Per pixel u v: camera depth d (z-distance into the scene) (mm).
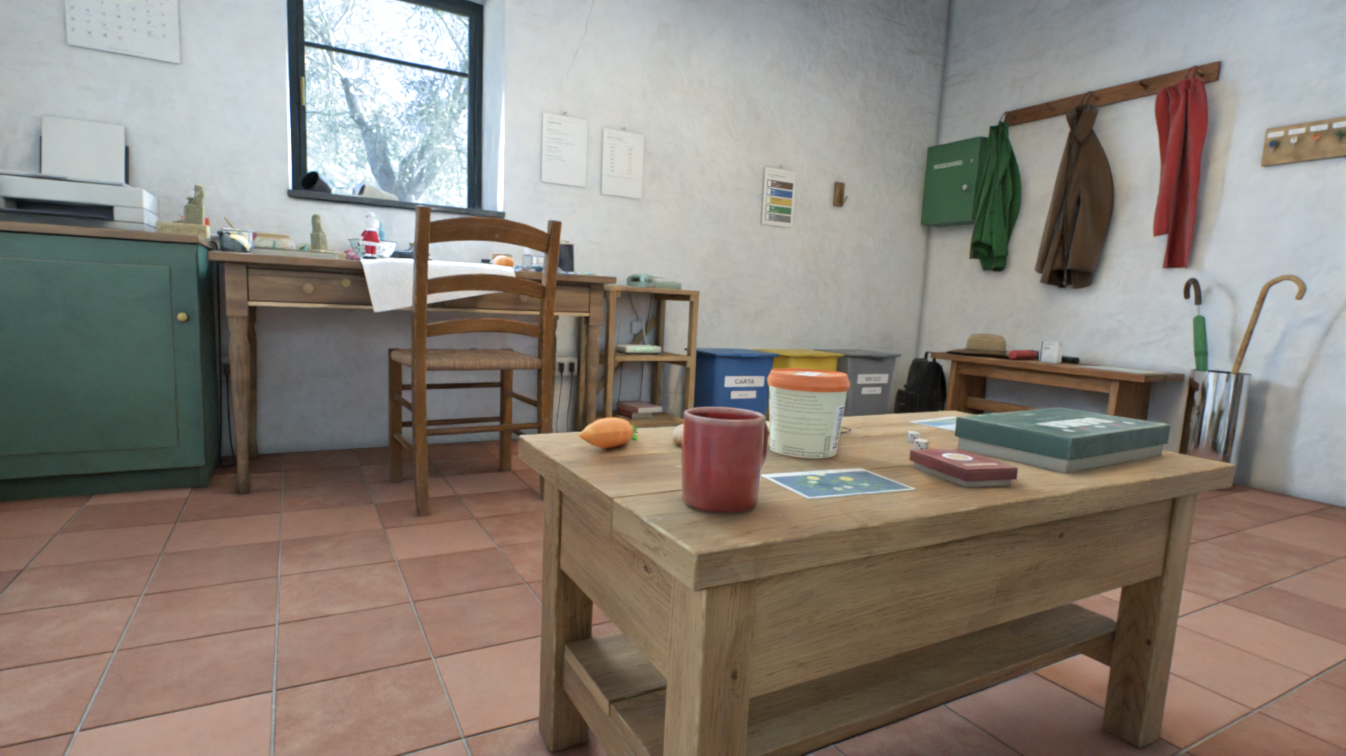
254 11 2428
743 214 3547
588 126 3082
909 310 4240
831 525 640
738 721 642
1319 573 1862
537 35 2918
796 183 3685
